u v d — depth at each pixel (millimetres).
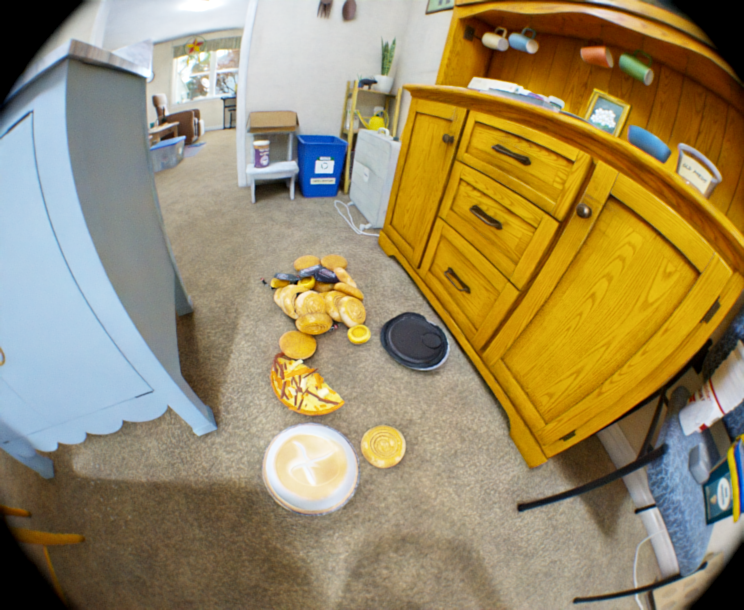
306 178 1575
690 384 397
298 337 813
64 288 171
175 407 440
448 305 907
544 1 260
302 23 974
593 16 185
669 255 262
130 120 270
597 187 366
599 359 431
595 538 437
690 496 145
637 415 587
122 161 269
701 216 180
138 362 321
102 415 312
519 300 645
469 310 814
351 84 1470
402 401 760
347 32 1128
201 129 3087
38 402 173
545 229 511
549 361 559
